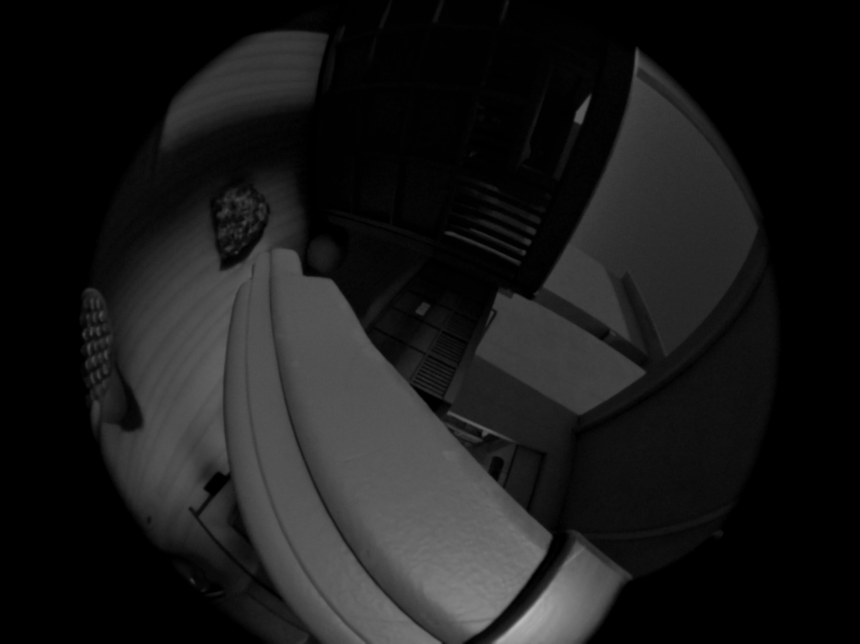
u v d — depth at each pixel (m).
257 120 0.086
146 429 0.066
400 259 0.599
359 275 0.443
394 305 0.657
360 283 0.462
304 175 0.191
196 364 0.150
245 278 0.190
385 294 0.620
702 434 0.754
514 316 4.712
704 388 0.952
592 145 0.087
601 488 1.884
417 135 0.144
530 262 0.182
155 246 0.062
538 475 2.779
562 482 2.614
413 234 0.214
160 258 0.072
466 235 0.201
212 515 0.156
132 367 0.055
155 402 0.087
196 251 0.112
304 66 0.067
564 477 2.670
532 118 0.095
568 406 3.523
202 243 0.115
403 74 0.096
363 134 0.155
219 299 0.164
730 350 0.634
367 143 0.162
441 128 0.133
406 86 0.101
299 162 0.171
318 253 0.247
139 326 0.064
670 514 0.600
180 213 0.075
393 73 0.096
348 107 0.132
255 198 0.137
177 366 0.122
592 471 2.274
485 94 0.092
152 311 0.078
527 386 3.657
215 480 0.167
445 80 0.095
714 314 0.965
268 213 0.167
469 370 3.661
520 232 0.175
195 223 0.097
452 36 0.051
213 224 0.118
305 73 0.077
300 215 0.224
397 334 0.603
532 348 4.232
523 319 4.714
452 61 0.077
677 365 1.450
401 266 0.631
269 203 0.171
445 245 0.209
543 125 0.334
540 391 3.635
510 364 3.888
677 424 1.200
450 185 0.164
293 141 0.143
